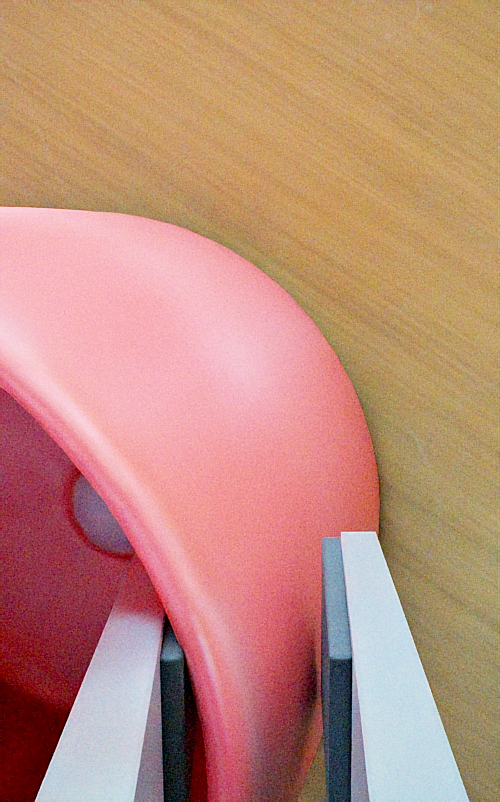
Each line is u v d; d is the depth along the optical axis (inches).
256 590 7.18
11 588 11.03
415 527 10.39
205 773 10.09
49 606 10.95
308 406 9.04
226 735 6.72
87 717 5.96
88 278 7.97
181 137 10.34
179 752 6.72
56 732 10.94
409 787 5.43
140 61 10.32
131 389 7.15
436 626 10.49
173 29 10.21
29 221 8.64
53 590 10.91
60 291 7.55
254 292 9.63
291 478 8.22
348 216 10.11
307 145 10.10
